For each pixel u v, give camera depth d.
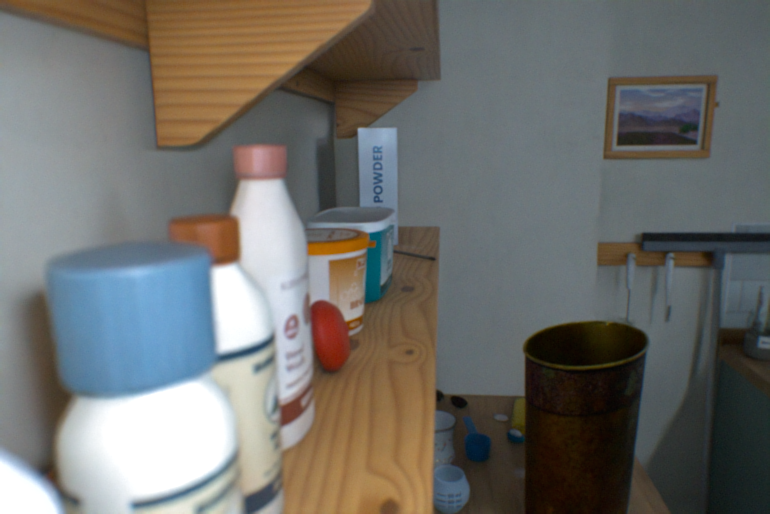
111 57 0.454
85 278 0.184
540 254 1.395
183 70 0.472
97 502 0.196
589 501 0.920
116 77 0.461
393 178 1.120
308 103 1.119
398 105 1.355
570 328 1.059
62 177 0.396
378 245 0.741
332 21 0.453
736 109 1.711
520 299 1.422
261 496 0.309
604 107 1.313
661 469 1.965
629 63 1.713
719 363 1.872
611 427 0.902
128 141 0.479
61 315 0.191
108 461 0.193
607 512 0.941
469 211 1.390
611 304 1.866
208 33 0.464
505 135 1.346
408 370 0.535
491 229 1.394
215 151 0.663
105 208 0.447
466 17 1.301
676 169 1.762
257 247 0.364
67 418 0.208
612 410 0.894
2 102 0.342
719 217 1.779
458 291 1.433
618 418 0.905
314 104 1.171
